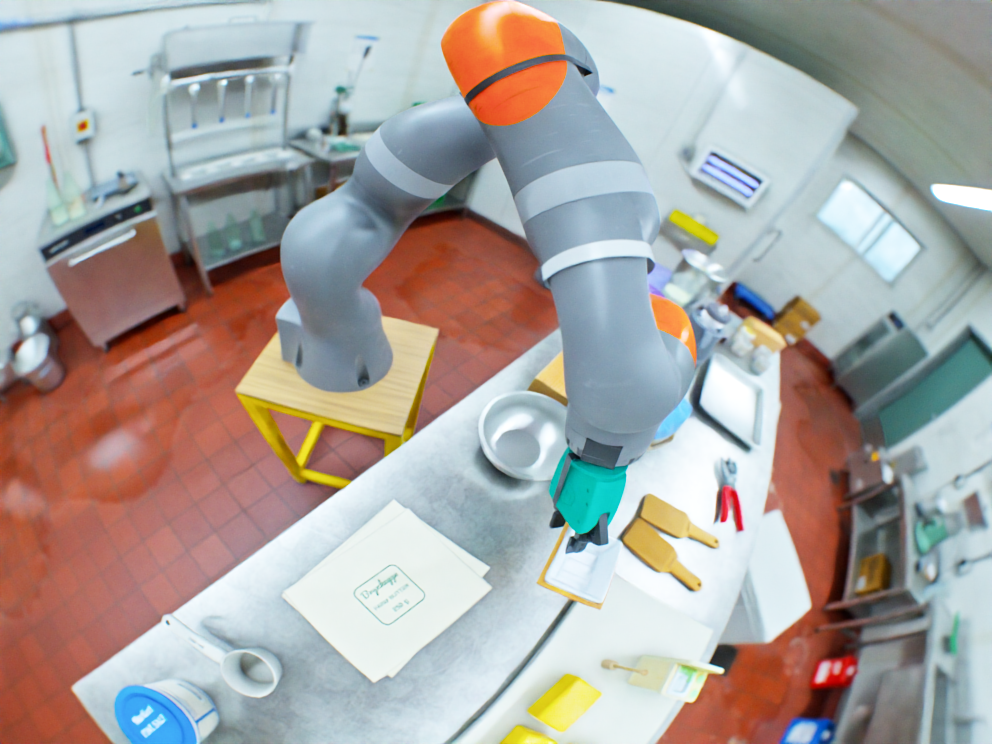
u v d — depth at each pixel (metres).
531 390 0.737
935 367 2.051
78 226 0.735
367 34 1.398
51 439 0.853
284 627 0.362
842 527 1.857
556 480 0.453
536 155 0.260
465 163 0.376
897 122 0.972
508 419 0.701
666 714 0.351
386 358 0.797
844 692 0.752
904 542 1.092
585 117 0.233
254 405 0.720
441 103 0.333
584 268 0.268
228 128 1.369
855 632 1.138
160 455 1.099
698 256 1.308
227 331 1.604
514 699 0.357
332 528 0.489
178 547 0.909
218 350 1.516
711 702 0.914
